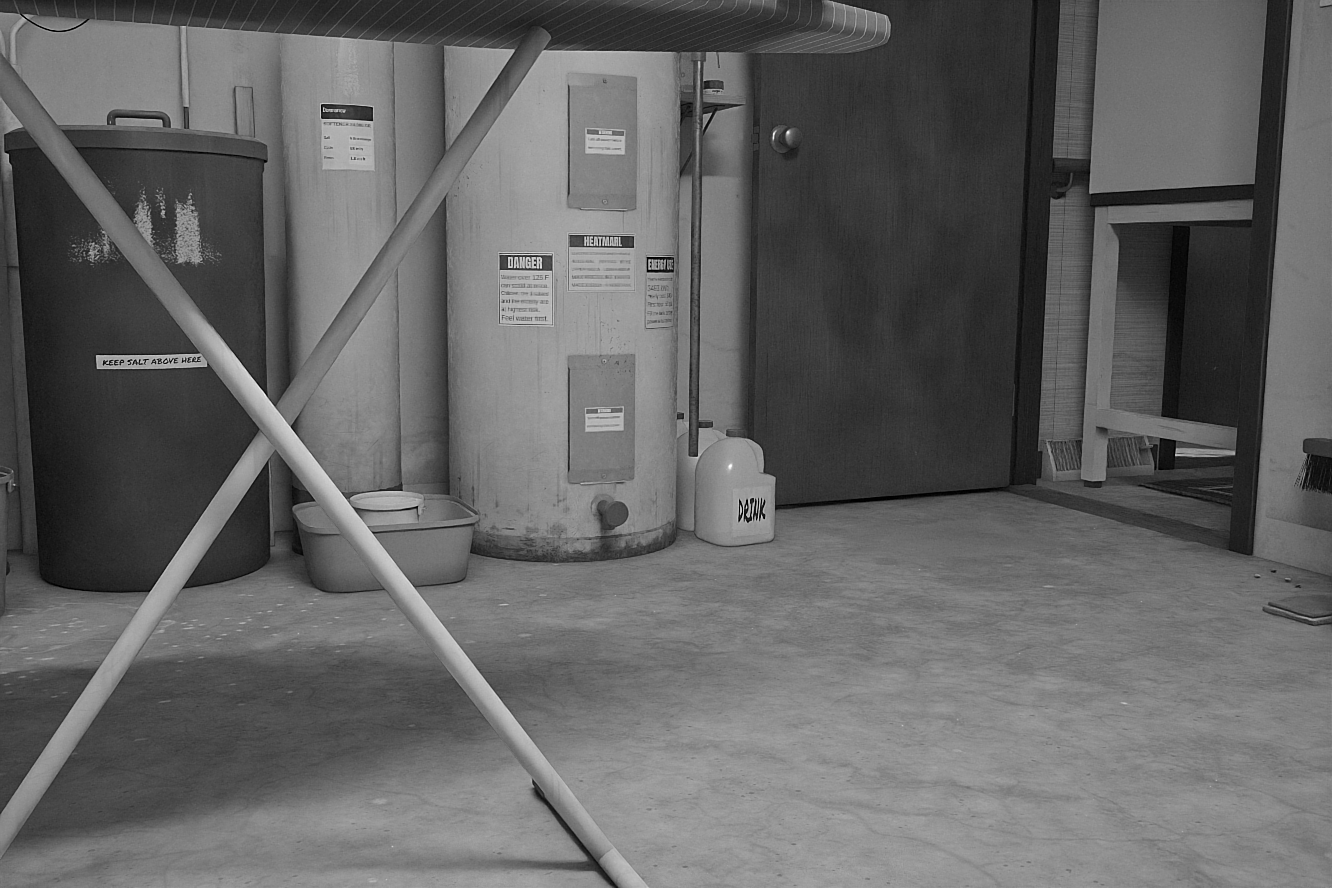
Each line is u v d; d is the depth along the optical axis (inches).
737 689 75.15
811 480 130.10
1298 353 106.10
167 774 62.01
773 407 127.15
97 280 91.70
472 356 106.66
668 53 106.02
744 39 51.93
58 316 92.66
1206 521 125.90
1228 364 187.14
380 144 104.56
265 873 52.16
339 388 105.10
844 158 126.95
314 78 101.78
